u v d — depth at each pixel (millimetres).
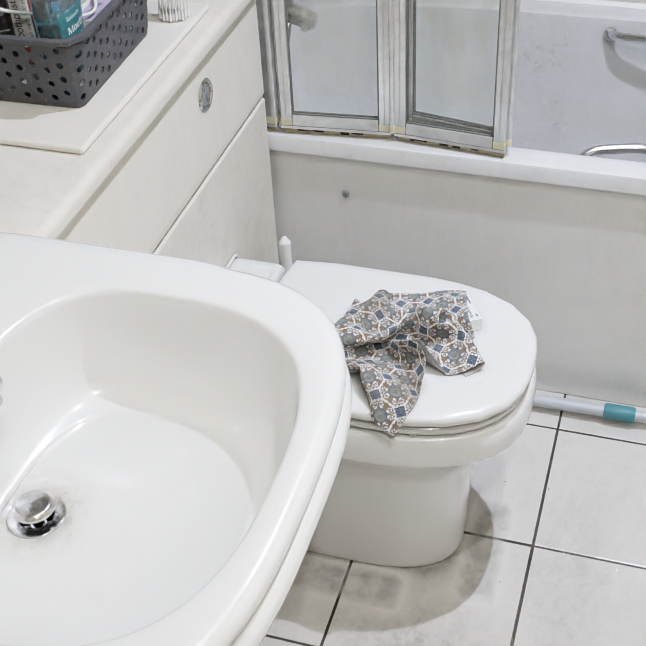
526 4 2522
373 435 1725
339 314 1869
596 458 2200
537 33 2518
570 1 2516
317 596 1982
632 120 2567
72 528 1125
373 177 2146
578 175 2004
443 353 1769
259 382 1193
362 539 1990
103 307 1224
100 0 1615
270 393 1182
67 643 1023
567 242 2110
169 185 1731
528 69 2570
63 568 1088
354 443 1734
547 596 1961
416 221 2180
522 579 1990
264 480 1153
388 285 1923
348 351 1781
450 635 1909
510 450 2226
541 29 2510
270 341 1157
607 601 1947
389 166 2121
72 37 1481
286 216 2264
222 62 1859
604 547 2036
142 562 1089
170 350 1235
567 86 2566
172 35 1715
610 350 2235
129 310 1224
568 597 1957
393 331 1772
